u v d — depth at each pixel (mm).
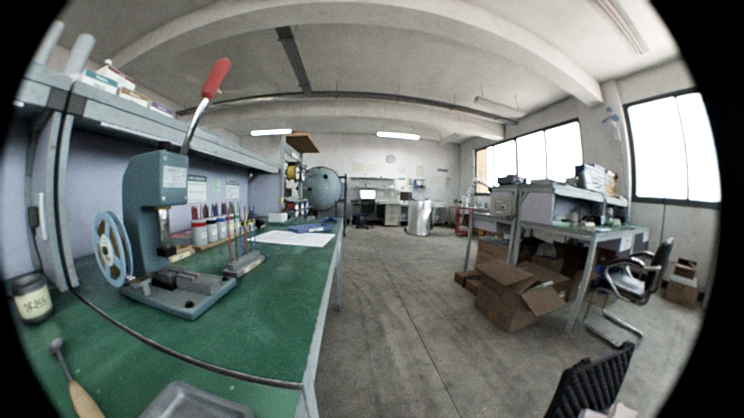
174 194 225
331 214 6811
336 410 612
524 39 1238
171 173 214
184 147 263
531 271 1300
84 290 126
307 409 137
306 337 200
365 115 4133
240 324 203
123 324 121
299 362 159
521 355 792
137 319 142
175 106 3016
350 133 6569
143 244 204
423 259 2911
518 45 1262
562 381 283
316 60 2556
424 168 6807
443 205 6486
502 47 1392
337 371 863
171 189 218
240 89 3163
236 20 1175
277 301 274
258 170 1365
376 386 763
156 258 231
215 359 136
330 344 1089
